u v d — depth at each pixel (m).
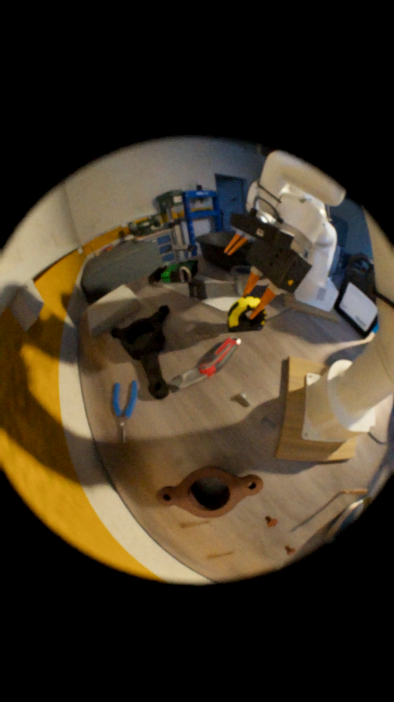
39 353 0.192
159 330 0.326
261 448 0.210
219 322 0.374
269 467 0.189
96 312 0.443
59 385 0.231
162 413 0.266
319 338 0.314
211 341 0.344
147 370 0.299
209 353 0.326
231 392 0.273
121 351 0.362
